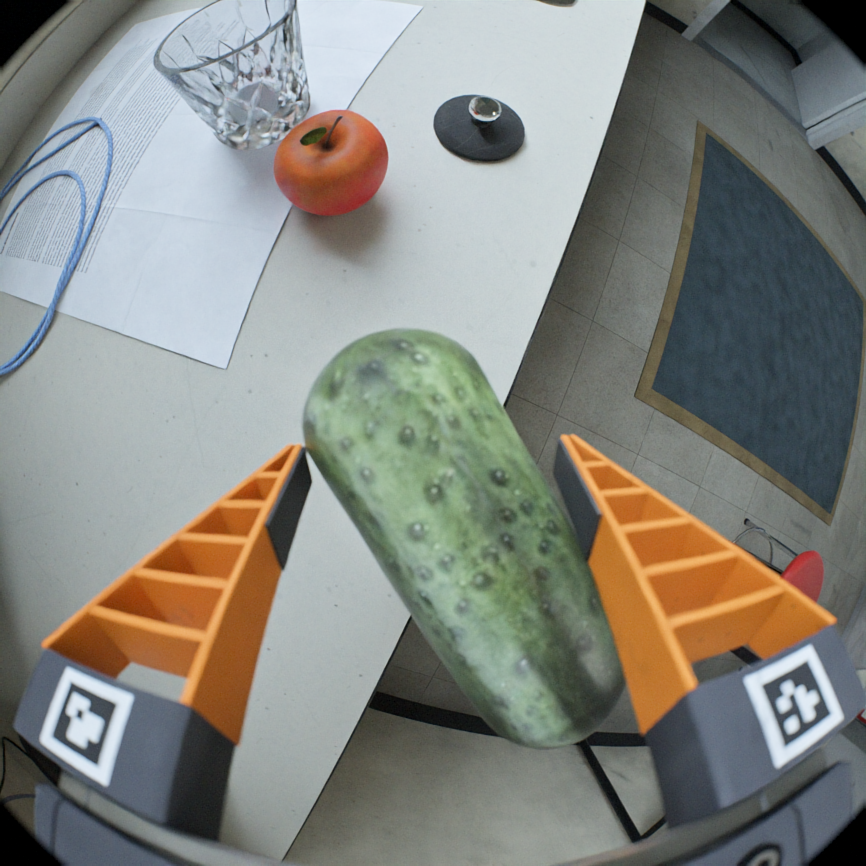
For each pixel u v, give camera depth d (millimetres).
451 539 96
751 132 1146
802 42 854
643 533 78
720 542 71
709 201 1150
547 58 214
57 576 217
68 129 180
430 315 225
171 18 174
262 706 237
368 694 241
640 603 64
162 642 57
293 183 168
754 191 1163
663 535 79
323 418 101
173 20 176
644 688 57
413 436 98
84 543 218
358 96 209
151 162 198
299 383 223
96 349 209
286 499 96
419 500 97
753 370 1212
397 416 98
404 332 111
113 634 58
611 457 1191
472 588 94
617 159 1118
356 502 101
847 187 1200
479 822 722
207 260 211
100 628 58
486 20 207
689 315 1174
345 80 205
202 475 222
